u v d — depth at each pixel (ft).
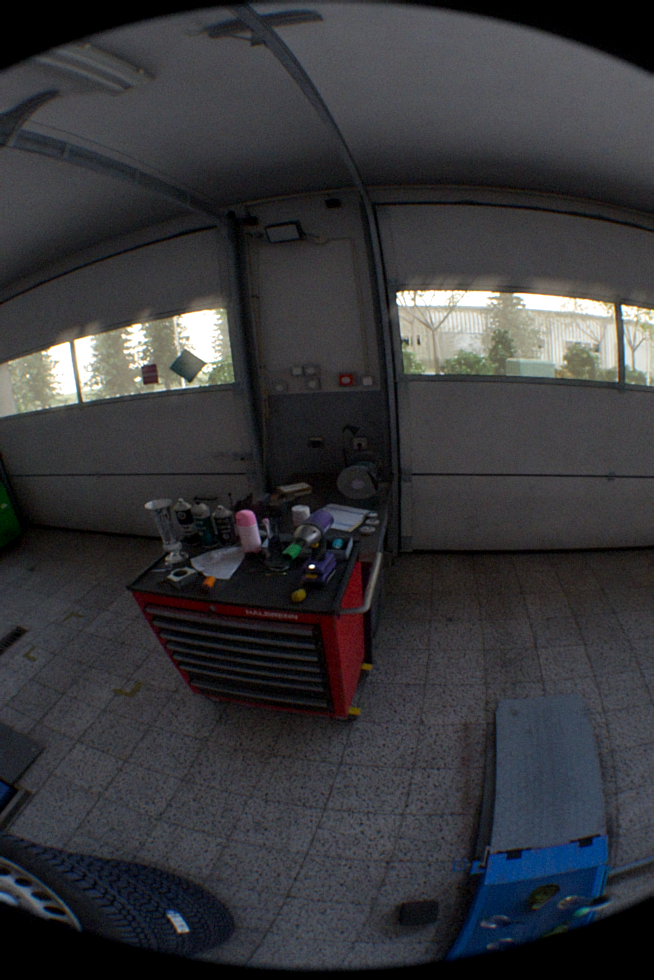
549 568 8.748
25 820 2.011
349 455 9.519
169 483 10.711
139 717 5.022
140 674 6.133
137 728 4.756
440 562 9.668
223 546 5.117
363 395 8.798
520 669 5.705
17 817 2.004
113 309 8.657
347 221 6.883
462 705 5.124
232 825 2.932
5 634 6.822
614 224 5.205
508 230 6.095
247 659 4.213
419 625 7.371
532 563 9.085
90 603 8.423
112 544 11.647
